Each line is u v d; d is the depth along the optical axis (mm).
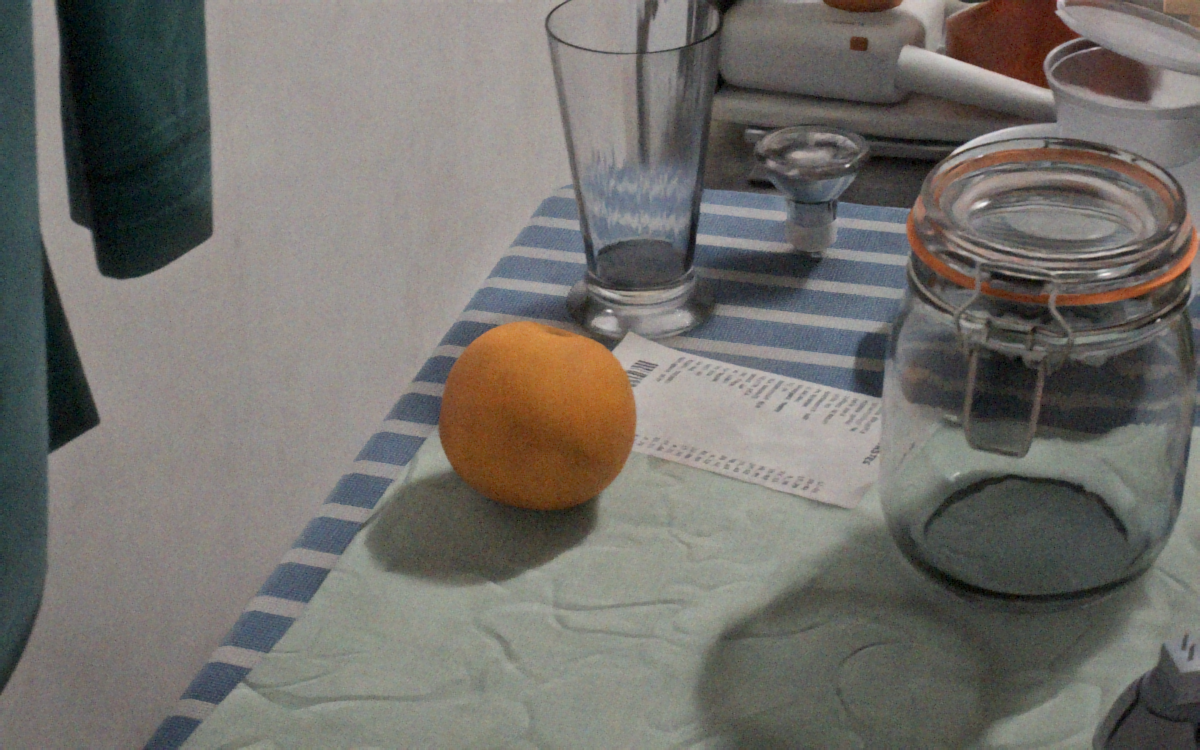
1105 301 646
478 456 739
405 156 1079
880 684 669
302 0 944
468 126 1165
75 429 512
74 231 766
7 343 432
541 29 1273
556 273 940
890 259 941
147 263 498
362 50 1014
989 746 637
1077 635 686
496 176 1216
